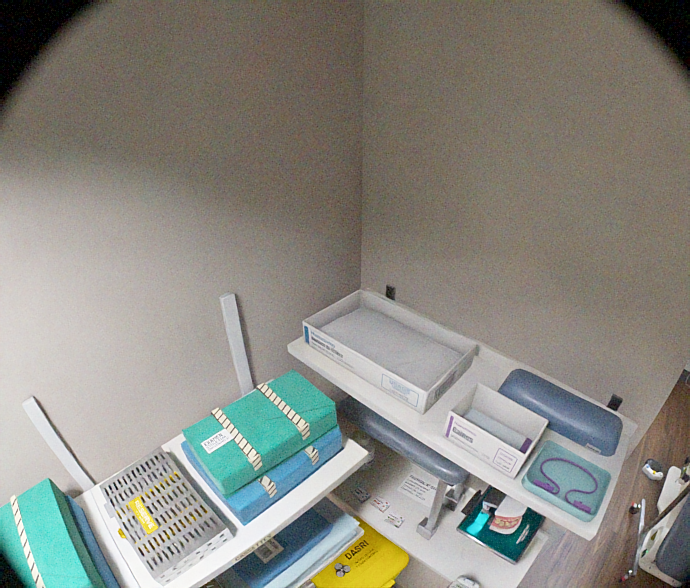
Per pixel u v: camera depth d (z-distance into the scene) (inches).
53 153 12.31
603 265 19.07
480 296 26.74
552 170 18.94
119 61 12.47
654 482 79.73
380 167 27.89
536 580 64.32
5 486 14.51
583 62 14.02
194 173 19.26
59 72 10.25
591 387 22.65
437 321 30.41
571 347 22.84
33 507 13.69
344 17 20.59
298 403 22.97
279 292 28.29
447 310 29.49
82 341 17.65
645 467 83.01
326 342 27.70
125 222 17.30
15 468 15.16
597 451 19.63
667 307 16.65
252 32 16.95
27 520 12.83
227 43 16.32
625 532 69.15
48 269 14.59
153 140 16.40
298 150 23.95
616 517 73.72
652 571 55.73
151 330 21.24
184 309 22.60
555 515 17.18
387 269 32.17
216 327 25.13
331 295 32.89
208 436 20.50
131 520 17.50
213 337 25.25
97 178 14.93
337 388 39.50
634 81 12.44
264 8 16.42
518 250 23.03
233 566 25.94
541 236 21.42
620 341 19.91
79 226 15.22
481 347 27.97
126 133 15.01
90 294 17.18
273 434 20.97
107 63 12.03
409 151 25.43
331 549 29.38
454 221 25.59
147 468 20.86
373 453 38.47
